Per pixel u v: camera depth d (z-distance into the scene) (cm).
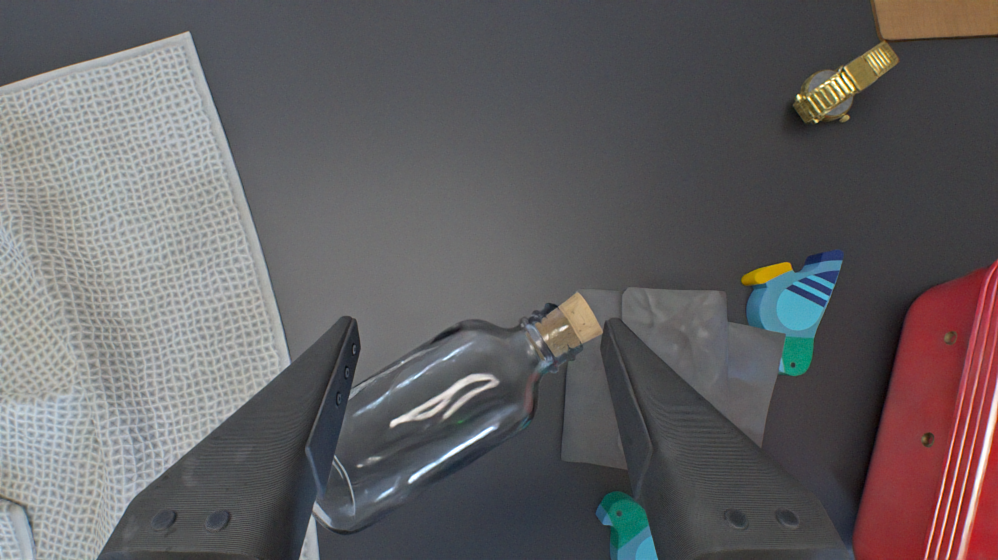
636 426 13.1
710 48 38.4
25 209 33.0
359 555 33.8
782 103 38.3
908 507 29.0
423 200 36.2
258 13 36.8
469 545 34.2
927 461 28.6
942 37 39.3
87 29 36.0
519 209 36.5
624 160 37.2
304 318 35.0
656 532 11.8
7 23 35.7
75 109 35.1
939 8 39.4
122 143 35.1
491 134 36.9
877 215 37.9
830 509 35.7
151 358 33.7
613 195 37.0
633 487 13.3
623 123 37.5
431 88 36.9
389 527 34.0
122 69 35.6
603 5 38.3
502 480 34.7
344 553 33.7
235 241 34.9
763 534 10.2
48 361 33.5
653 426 12.7
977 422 26.2
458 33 37.4
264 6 36.8
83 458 32.9
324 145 36.1
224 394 33.9
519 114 37.1
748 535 10.1
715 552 10.0
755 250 37.2
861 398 36.6
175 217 34.8
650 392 13.6
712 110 38.0
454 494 34.5
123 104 35.3
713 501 10.8
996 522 24.1
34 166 34.6
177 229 34.8
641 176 37.2
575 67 37.7
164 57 35.8
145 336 33.9
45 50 35.7
